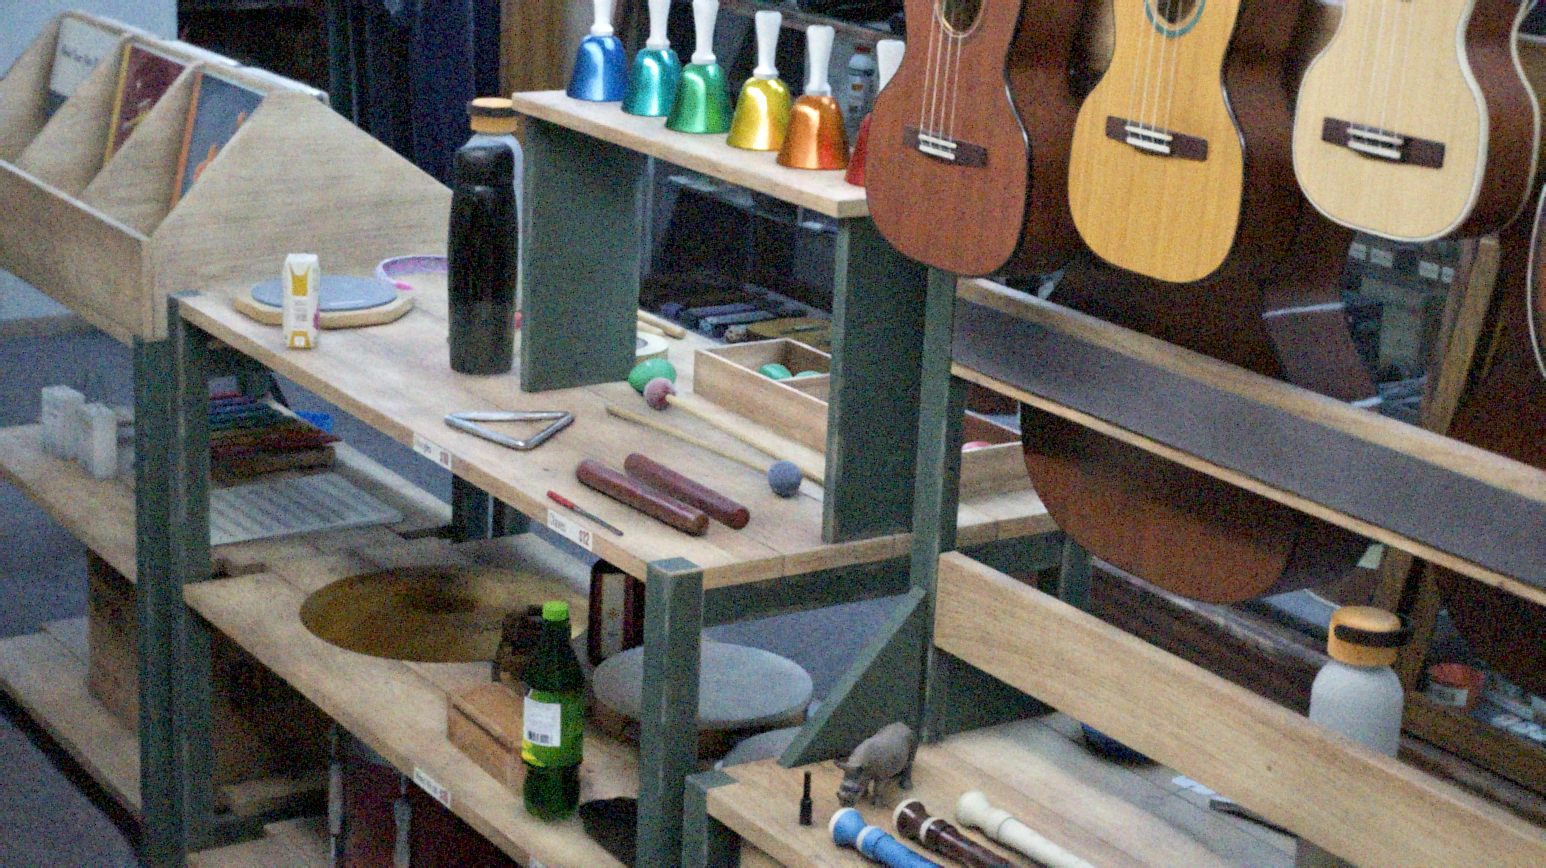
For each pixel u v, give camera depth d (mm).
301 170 3626
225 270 3602
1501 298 4024
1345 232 2308
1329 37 2091
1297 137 1988
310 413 4881
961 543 2706
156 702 3704
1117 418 2338
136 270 3556
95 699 4150
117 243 3602
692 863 2545
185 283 3577
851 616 4958
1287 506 2290
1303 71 2118
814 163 2655
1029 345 2425
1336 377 2299
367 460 4212
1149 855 2416
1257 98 2064
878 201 2420
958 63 2309
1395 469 2077
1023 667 2495
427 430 2935
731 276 6336
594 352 3131
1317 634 4271
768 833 2430
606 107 2951
